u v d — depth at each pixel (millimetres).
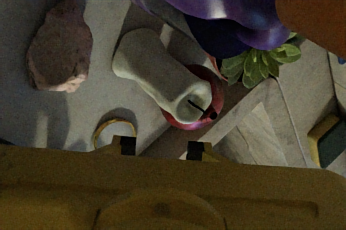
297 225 185
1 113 439
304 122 737
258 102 629
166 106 421
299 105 699
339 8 174
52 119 480
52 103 469
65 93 472
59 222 169
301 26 199
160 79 427
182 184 212
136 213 177
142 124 564
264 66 457
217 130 608
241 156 1095
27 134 471
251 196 206
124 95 521
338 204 204
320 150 757
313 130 760
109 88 503
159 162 231
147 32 474
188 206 176
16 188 199
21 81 433
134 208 176
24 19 401
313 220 190
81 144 523
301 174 231
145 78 440
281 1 200
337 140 776
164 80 423
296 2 192
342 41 181
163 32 504
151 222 146
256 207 202
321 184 222
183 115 423
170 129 625
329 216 194
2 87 424
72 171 214
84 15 435
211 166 232
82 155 231
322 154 769
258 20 227
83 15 435
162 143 617
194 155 273
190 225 147
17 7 391
